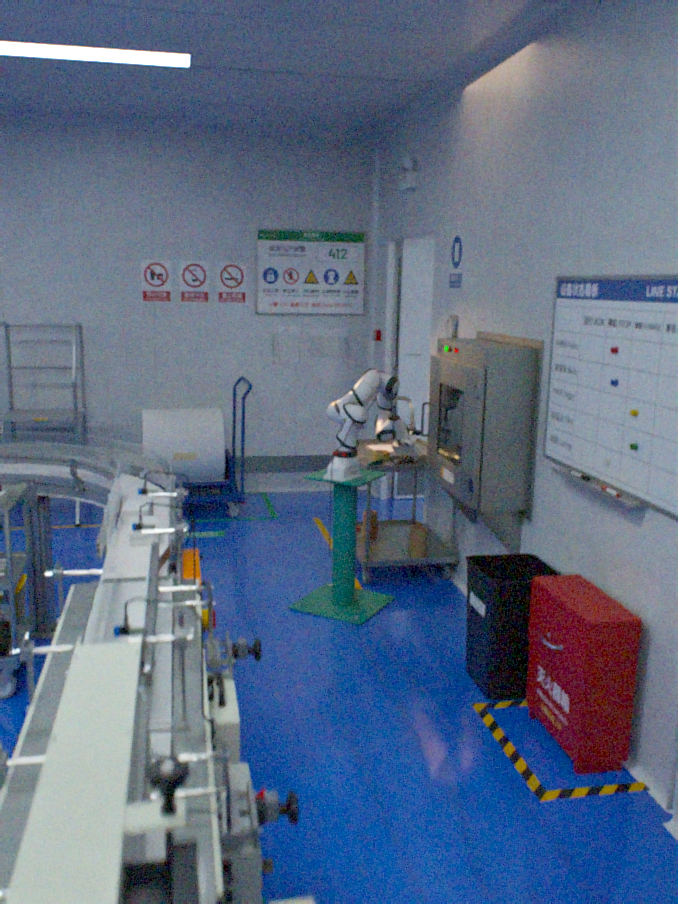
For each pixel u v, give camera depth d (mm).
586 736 2988
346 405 4364
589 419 3347
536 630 3311
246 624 4315
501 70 4198
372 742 3222
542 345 3772
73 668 1456
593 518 3356
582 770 3033
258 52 4422
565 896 2425
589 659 2917
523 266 3980
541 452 3824
